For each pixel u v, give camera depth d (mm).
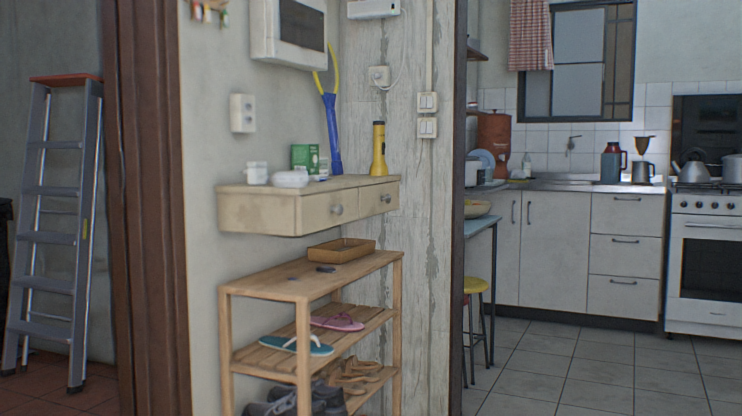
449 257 2141
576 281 3515
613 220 3394
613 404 2494
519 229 3624
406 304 2231
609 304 3451
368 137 2225
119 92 1455
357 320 2007
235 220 1594
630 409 2446
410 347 2243
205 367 1600
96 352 2971
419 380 2241
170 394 1482
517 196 3609
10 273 2988
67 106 2876
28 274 3131
